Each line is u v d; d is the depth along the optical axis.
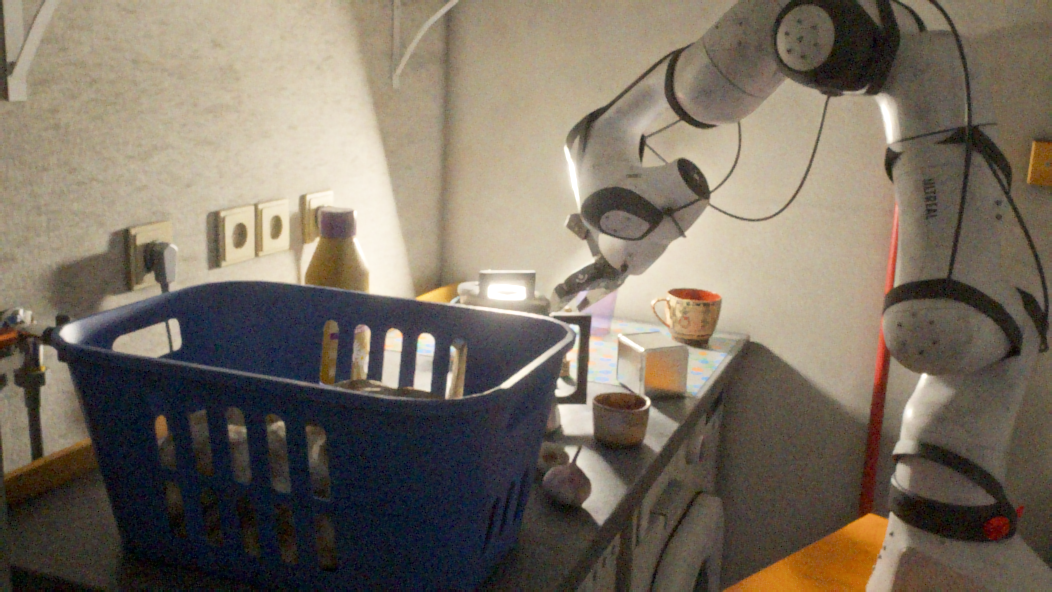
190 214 1.455
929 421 1.144
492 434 0.927
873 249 1.908
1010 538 1.149
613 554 1.440
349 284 1.521
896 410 1.946
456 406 0.869
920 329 1.053
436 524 0.923
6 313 1.178
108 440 1.006
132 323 1.127
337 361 1.240
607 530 1.185
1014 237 1.821
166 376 0.950
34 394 1.196
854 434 1.981
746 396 2.042
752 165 1.957
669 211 1.445
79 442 1.242
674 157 2.006
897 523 1.186
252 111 1.557
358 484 0.915
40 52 1.183
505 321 1.170
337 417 0.898
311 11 1.667
